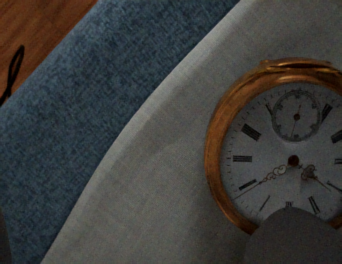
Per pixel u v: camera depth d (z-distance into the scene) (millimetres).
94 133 166
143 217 172
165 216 171
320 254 106
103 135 166
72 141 167
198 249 175
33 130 166
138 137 164
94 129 165
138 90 161
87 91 162
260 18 151
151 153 165
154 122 162
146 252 175
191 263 176
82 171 169
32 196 173
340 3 150
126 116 164
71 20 1037
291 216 116
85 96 162
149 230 173
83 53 160
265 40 154
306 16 151
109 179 168
